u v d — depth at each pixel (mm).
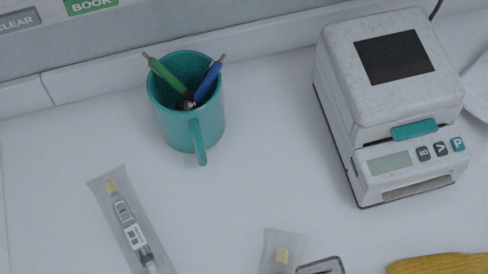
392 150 596
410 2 717
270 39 712
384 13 614
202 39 682
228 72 731
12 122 707
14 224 644
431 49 591
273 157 675
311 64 733
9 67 650
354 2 702
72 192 661
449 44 743
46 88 680
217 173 667
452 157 590
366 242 624
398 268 592
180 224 640
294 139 685
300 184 658
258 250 624
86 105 715
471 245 617
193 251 625
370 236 627
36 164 679
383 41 596
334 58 595
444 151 590
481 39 746
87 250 628
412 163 588
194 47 688
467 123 688
